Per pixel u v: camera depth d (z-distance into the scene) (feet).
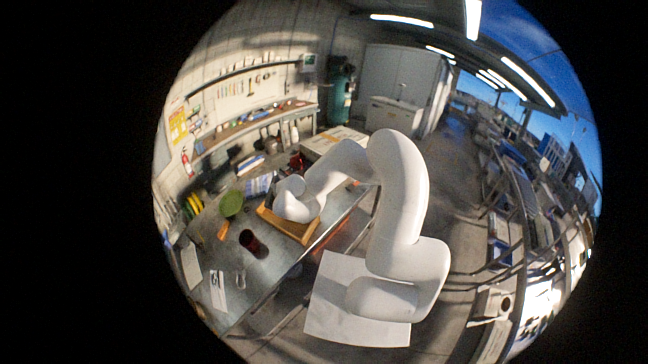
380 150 0.827
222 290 0.679
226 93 3.328
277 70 5.325
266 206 1.496
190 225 0.958
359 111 12.461
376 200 4.347
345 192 2.669
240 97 4.283
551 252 1.441
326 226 2.082
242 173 5.081
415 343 2.218
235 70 2.813
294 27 4.011
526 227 2.611
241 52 2.669
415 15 4.640
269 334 1.377
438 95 11.041
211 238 1.155
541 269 1.409
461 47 7.755
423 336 2.415
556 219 7.500
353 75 10.946
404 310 0.624
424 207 0.803
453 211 6.720
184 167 2.112
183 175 2.212
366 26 7.972
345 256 1.782
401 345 0.883
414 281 0.700
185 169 2.198
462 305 3.201
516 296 1.441
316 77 8.059
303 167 2.974
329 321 1.055
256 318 1.450
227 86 3.197
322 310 1.149
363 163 1.187
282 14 2.690
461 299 3.401
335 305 1.241
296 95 7.591
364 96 12.718
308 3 3.100
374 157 0.860
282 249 1.620
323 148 2.764
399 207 0.767
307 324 0.941
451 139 15.120
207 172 2.965
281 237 1.749
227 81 3.028
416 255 0.705
